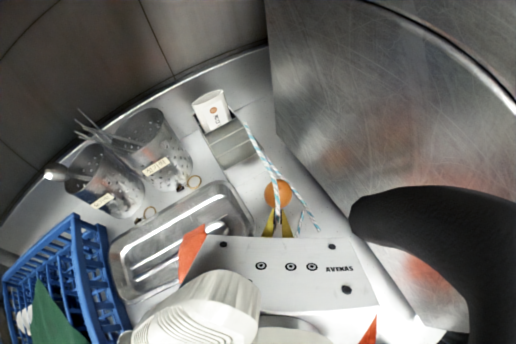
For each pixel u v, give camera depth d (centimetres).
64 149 31.9
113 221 38.3
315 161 30.0
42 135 26.3
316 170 31.3
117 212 35.0
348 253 13.8
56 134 28.6
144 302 29.3
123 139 31.8
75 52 21.3
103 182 29.1
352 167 21.9
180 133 45.7
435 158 11.1
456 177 9.8
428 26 6.7
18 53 13.0
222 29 33.4
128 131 34.4
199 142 45.8
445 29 5.8
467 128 7.7
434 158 11.2
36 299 22.3
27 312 20.0
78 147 32.2
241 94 46.4
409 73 9.8
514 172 5.1
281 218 24.8
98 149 33.0
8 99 16.2
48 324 19.6
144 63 30.8
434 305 15.7
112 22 21.8
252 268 13.0
